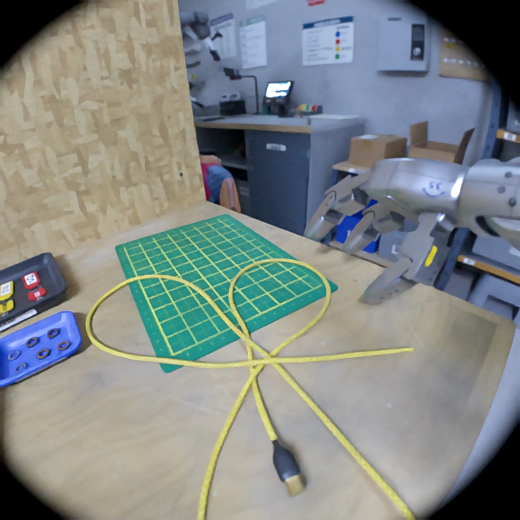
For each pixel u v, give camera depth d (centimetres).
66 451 18.8
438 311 28.4
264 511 15.4
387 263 165.2
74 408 22.0
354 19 153.0
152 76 44.7
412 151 132.8
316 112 194.2
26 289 37.3
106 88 40.9
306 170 162.9
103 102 41.5
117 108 43.3
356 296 31.7
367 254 175.2
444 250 20.1
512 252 118.3
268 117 206.7
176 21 42.9
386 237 161.6
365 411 20.4
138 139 47.8
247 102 253.3
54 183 41.6
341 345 26.0
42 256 42.3
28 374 23.9
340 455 17.9
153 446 19.3
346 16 154.9
